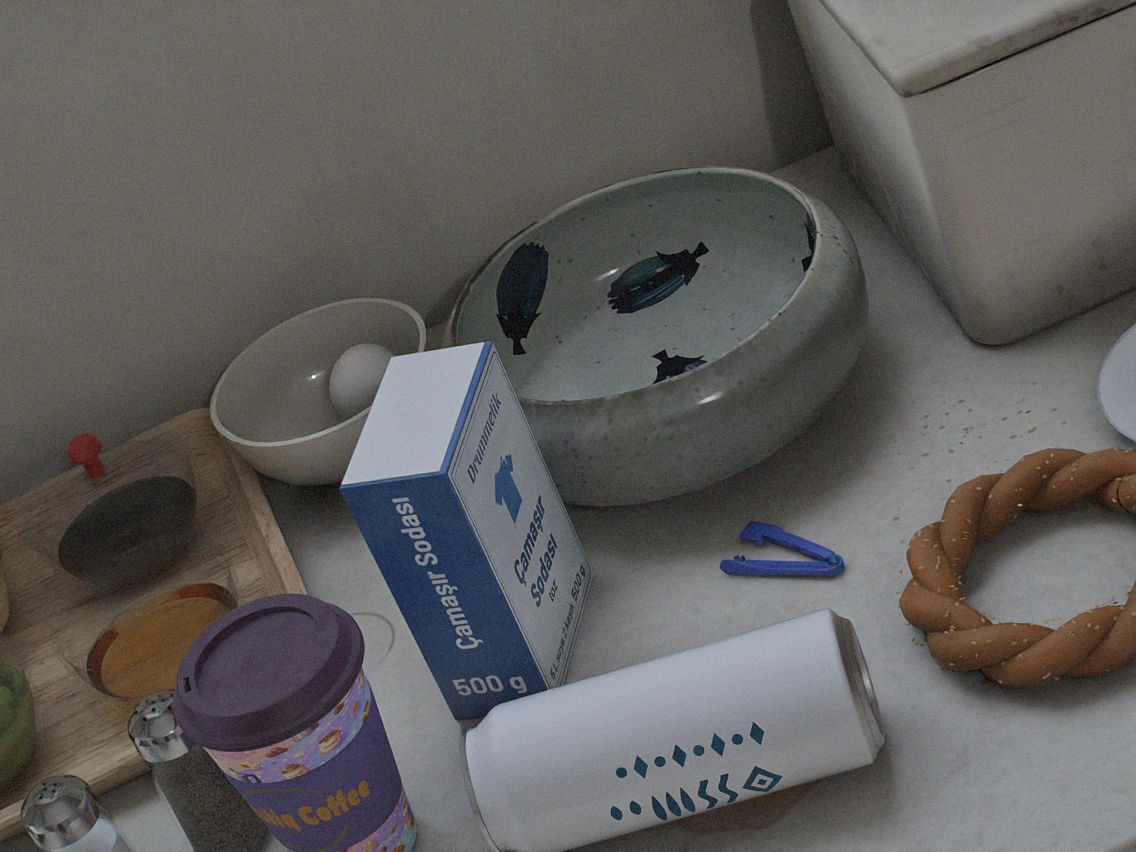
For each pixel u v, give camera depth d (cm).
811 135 145.7
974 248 121.4
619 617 119.0
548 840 105.0
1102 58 117.3
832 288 120.8
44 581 136.4
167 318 140.8
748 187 131.0
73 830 108.0
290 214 139.6
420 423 110.8
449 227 142.6
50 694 128.3
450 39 136.9
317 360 139.3
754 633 105.0
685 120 143.1
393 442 110.4
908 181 123.8
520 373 132.7
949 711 107.0
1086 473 111.9
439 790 113.8
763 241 133.0
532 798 104.0
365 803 107.7
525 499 115.2
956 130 117.6
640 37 139.8
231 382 136.5
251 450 130.7
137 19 131.7
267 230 139.8
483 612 112.2
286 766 104.8
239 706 103.6
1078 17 115.6
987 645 105.5
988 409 121.7
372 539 110.7
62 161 134.5
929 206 121.4
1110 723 103.2
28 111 132.6
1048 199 120.7
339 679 104.3
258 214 139.1
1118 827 98.7
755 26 141.3
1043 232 121.6
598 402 118.3
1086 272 123.3
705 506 123.2
